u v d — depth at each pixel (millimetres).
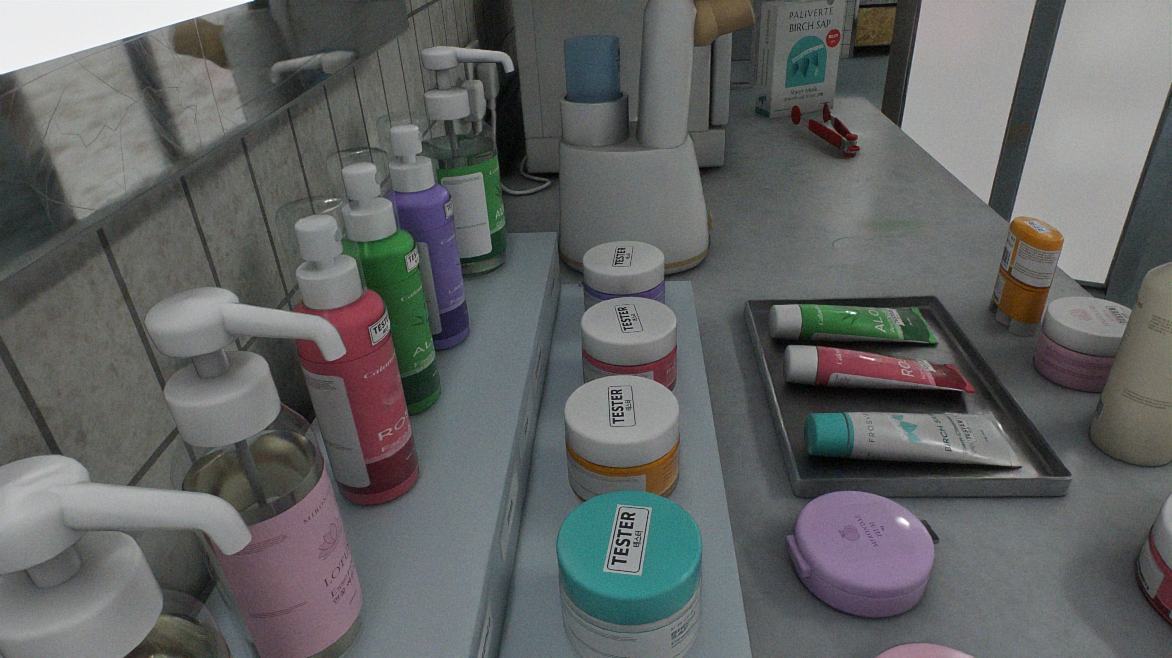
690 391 512
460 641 290
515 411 418
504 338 488
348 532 344
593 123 716
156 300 314
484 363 463
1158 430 473
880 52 6085
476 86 813
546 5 928
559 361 554
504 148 1093
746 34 6004
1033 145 2279
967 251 779
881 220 861
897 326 626
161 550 314
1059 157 2260
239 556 241
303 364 321
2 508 146
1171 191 3226
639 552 319
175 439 325
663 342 476
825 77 1254
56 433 259
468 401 429
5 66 196
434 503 358
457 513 351
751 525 463
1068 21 2096
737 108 1325
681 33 672
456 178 520
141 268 305
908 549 401
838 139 1074
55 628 153
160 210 318
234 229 377
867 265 763
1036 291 610
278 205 424
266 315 216
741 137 1172
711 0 681
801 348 570
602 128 719
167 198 323
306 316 217
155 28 258
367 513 354
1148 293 452
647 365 478
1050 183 2304
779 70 1217
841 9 1206
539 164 1032
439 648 288
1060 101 2193
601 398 418
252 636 263
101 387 281
